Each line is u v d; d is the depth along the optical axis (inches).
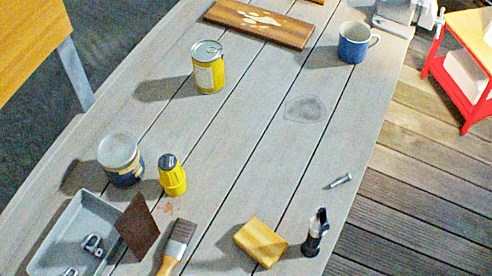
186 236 31.50
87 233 32.18
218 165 35.75
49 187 33.23
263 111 38.86
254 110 38.95
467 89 74.39
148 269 30.65
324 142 36.80
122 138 33.23
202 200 33.93
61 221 31.79
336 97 39.68
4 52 23.16
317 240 28.58
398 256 64.23
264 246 30.46
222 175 35.19
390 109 81.29
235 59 42.75
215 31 45.26
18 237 31.05
